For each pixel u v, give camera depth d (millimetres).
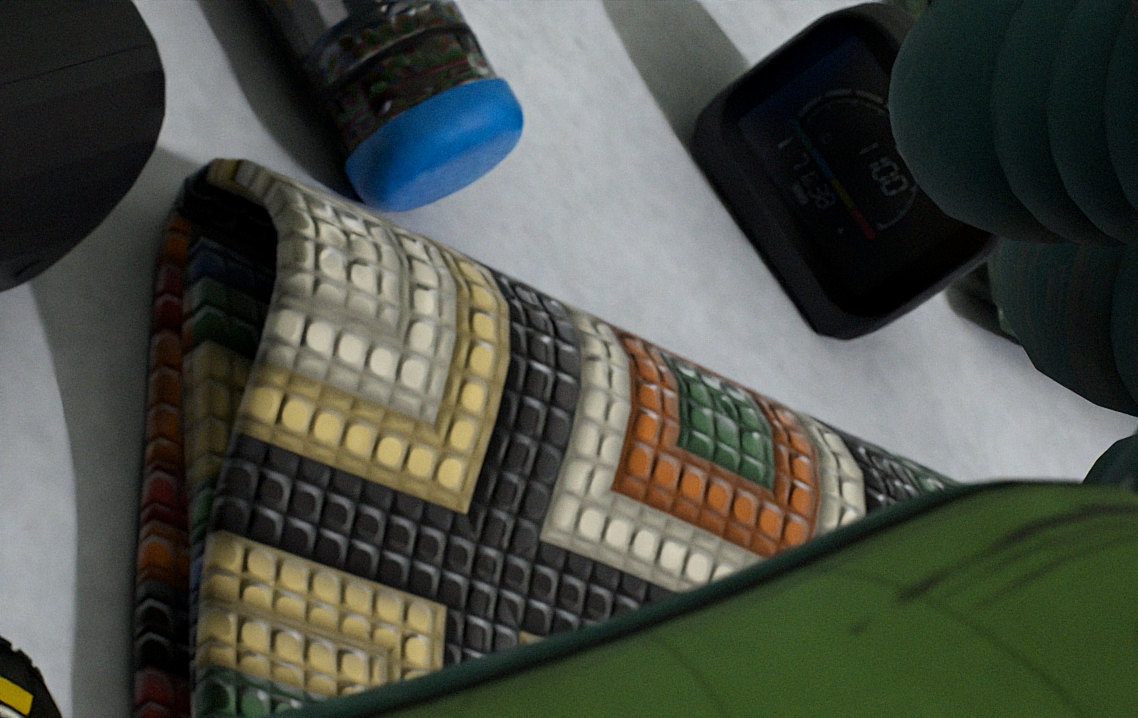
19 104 685
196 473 748
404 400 762
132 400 771
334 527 749
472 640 768
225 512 730
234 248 802
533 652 67
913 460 986
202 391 761
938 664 63
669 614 67
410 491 764
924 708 62
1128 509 68
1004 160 128
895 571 66
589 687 64
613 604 804
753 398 854
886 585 66
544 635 786
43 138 692
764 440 840
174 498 752
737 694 63
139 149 725
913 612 65
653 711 63
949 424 1010
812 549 69
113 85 710
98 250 789
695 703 63
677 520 816
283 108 867
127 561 744
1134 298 147
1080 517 67
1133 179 123
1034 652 63
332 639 737
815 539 70
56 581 725
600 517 802
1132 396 151
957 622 64
